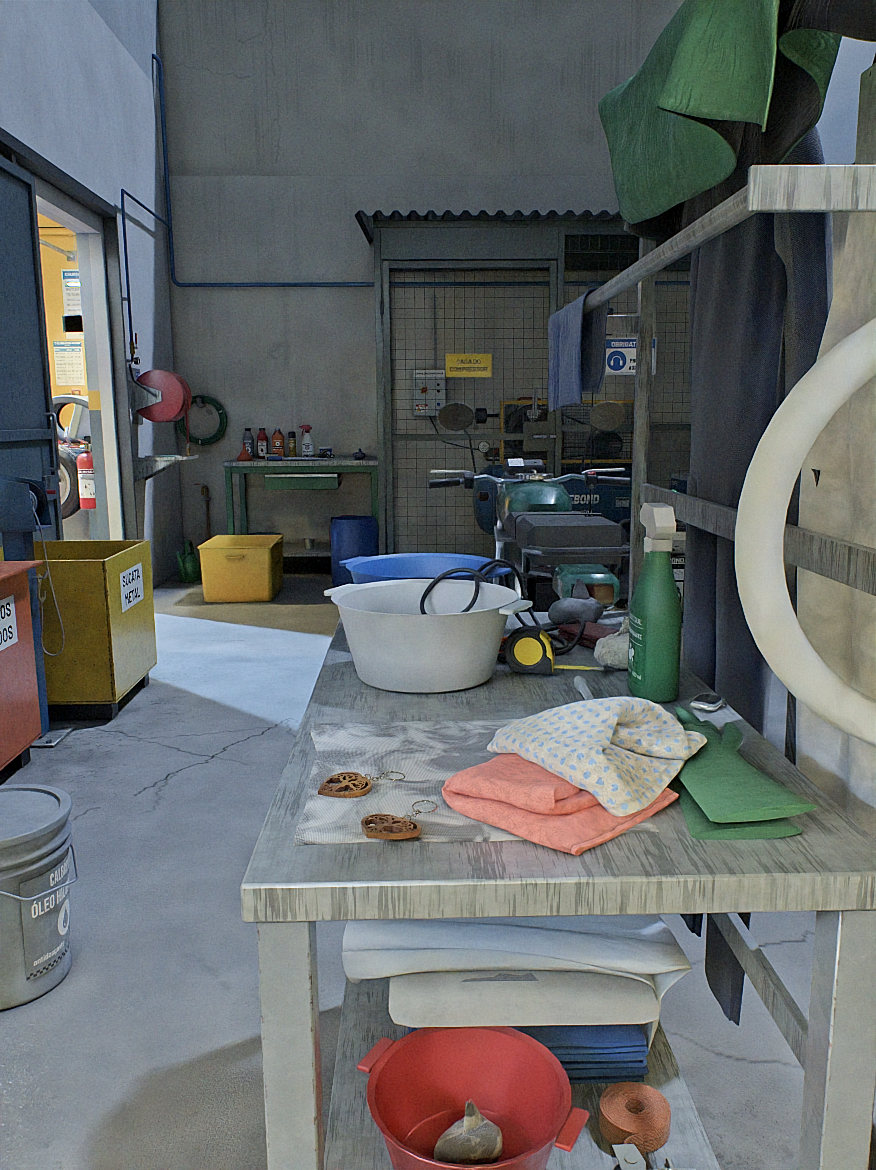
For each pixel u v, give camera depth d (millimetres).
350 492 7417
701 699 1198
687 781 903
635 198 1318
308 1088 800
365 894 757
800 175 674
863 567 869
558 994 1389
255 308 7141
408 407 7307
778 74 1021
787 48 877
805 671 705
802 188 675
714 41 905
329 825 859
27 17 4522
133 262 6196
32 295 4442
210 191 6980
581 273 7156
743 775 895
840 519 1101
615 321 1682
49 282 10960
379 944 1435
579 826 826
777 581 690
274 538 6362
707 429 1459
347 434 7333
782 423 670
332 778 958
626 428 5696
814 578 1130
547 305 7193
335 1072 1422
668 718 1000
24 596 3165
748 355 1316
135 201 6086
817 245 1173
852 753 1046
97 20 5537
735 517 1215
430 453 7377
